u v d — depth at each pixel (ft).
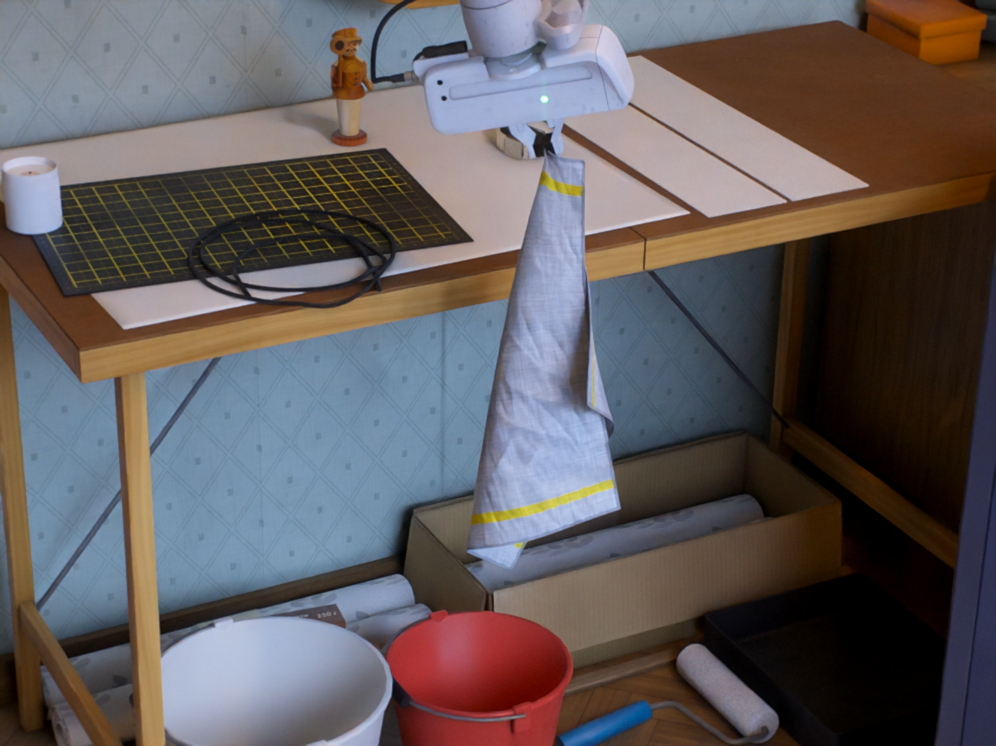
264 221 8.343
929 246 10.597
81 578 10.137
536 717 9.137
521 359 7.620
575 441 7.725
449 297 8.018
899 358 10.980
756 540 10.643
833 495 10.898
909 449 11.057
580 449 7.741
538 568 10.865
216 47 9.385
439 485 10.862
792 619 10.806
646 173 8.880
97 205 8.471
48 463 9.819
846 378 11.414
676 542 11.036
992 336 7.618
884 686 10.205
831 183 8.815
